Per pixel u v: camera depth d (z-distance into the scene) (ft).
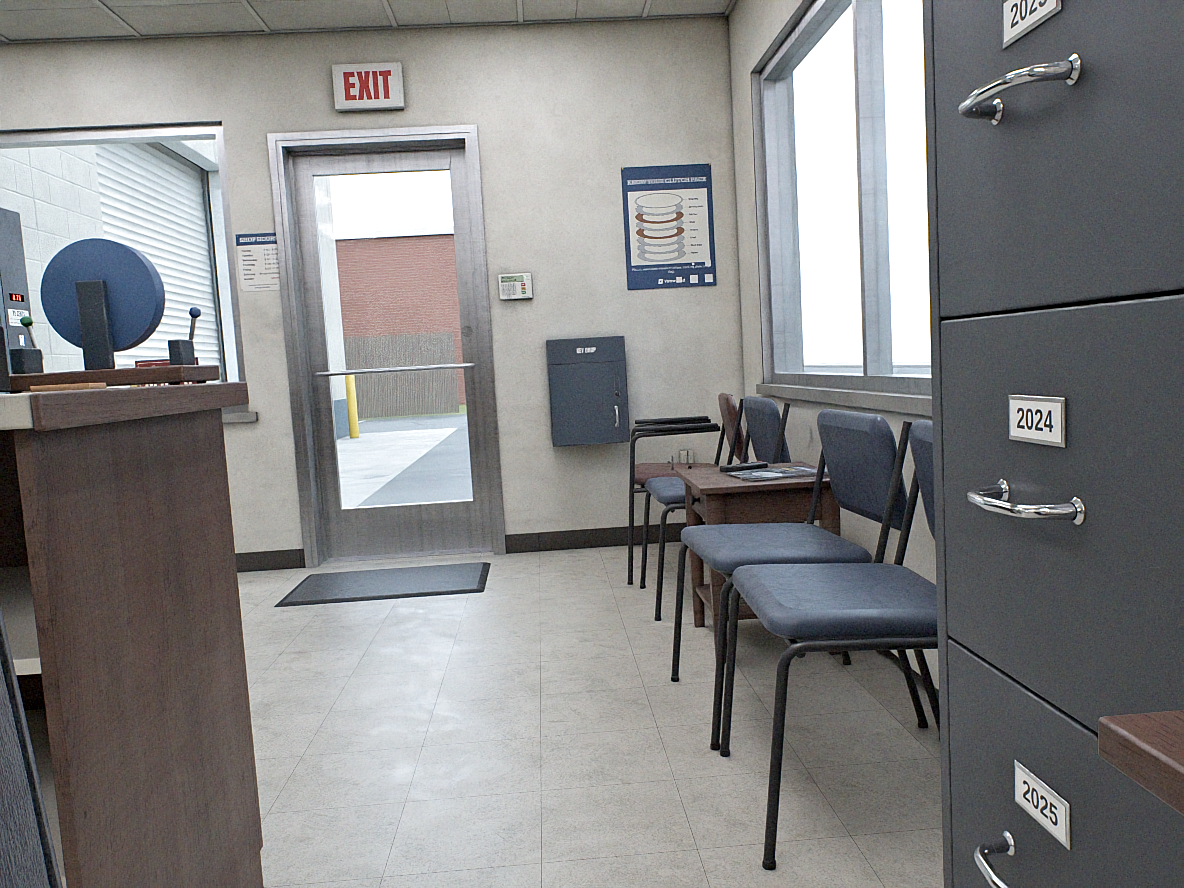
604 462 15.613
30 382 4.780
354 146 15.121
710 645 10.044
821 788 6.622
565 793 6.777
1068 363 2.255
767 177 13.857
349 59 14.784
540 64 14.970
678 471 10.625
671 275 15.391
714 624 9.418
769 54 13.074
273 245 14.963
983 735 2.836
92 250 4.957
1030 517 2.271
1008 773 2.692
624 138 15.155
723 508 9.259
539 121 15.049
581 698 8.681
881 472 7.555
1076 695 2.312
